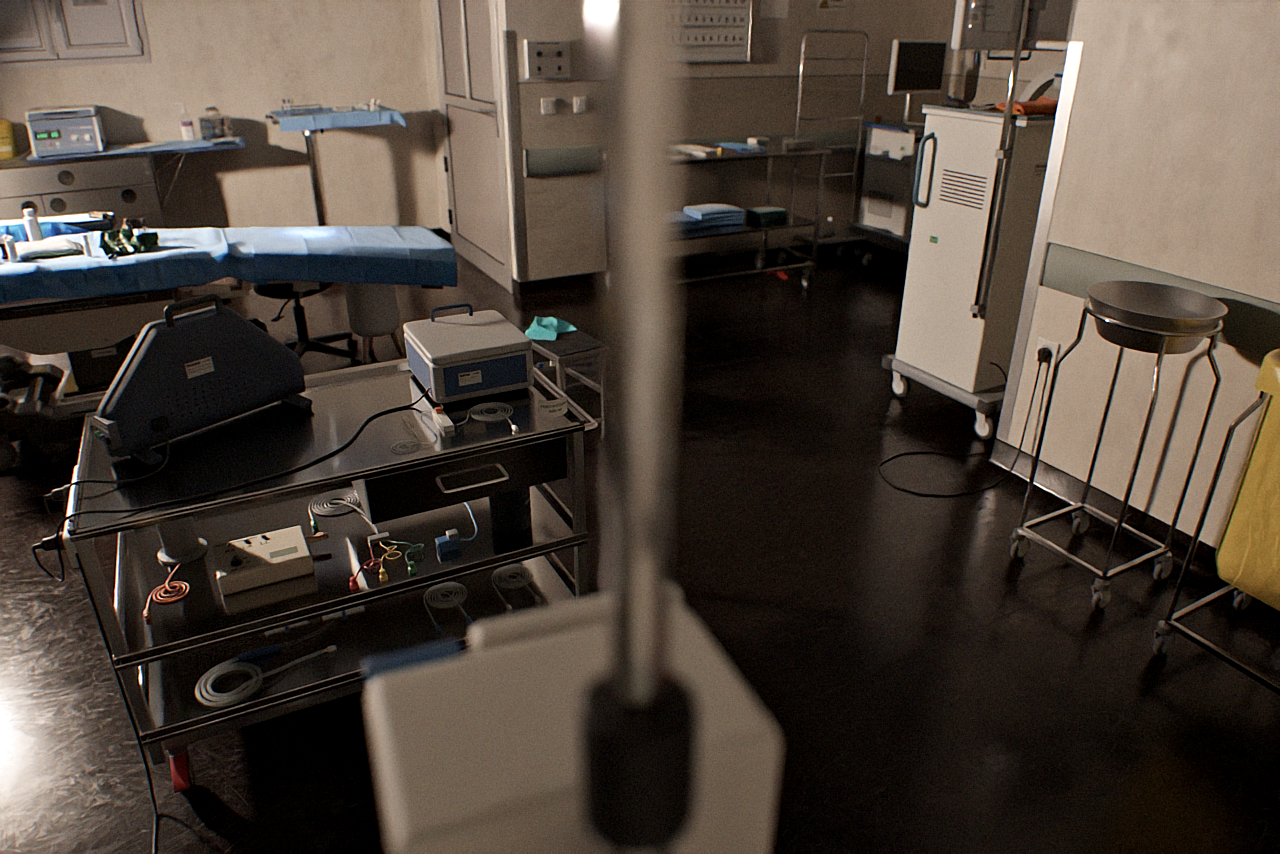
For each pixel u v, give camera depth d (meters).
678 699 0.276
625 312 0.211
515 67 4.626
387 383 2.136
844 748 1.974
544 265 5.167
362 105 5.412
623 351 0.215
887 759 1.942
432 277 3.672
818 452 3.345
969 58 5.893
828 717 2.064
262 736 1.991
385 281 3.582
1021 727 2.027
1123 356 2.695
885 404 3.768
